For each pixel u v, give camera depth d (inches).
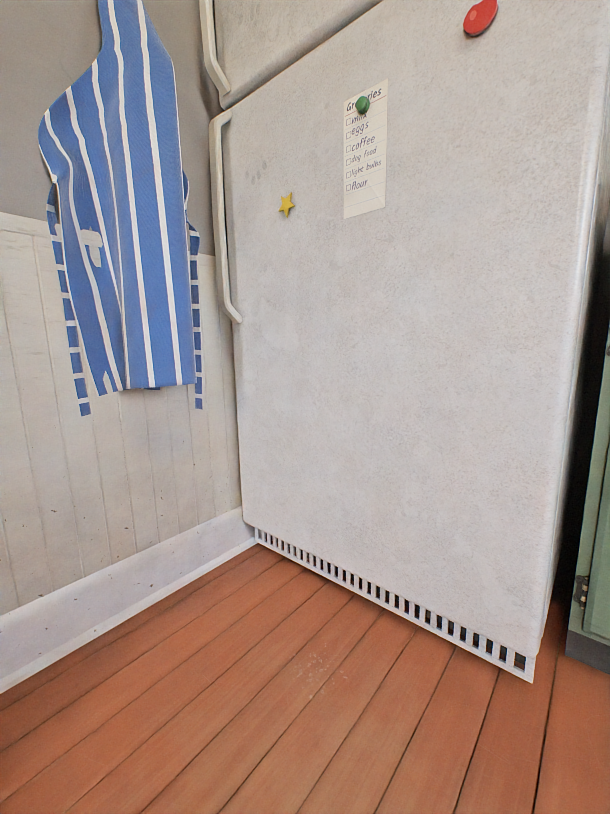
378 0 23.40
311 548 34.65
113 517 31.52
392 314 25.49
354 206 26.12
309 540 34.66
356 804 19.15
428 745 21.89
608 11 16.45
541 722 23.08
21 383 25.52
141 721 23.60
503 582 23.31
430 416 24.81
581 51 17.14
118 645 29.63
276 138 29.83
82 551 29.84
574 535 44.62
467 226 21.49
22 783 20.34
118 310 29.58
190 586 36.74
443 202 22.16
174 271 27.44
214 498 39.93
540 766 21.17
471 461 23.46
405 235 24.02
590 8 16.72
